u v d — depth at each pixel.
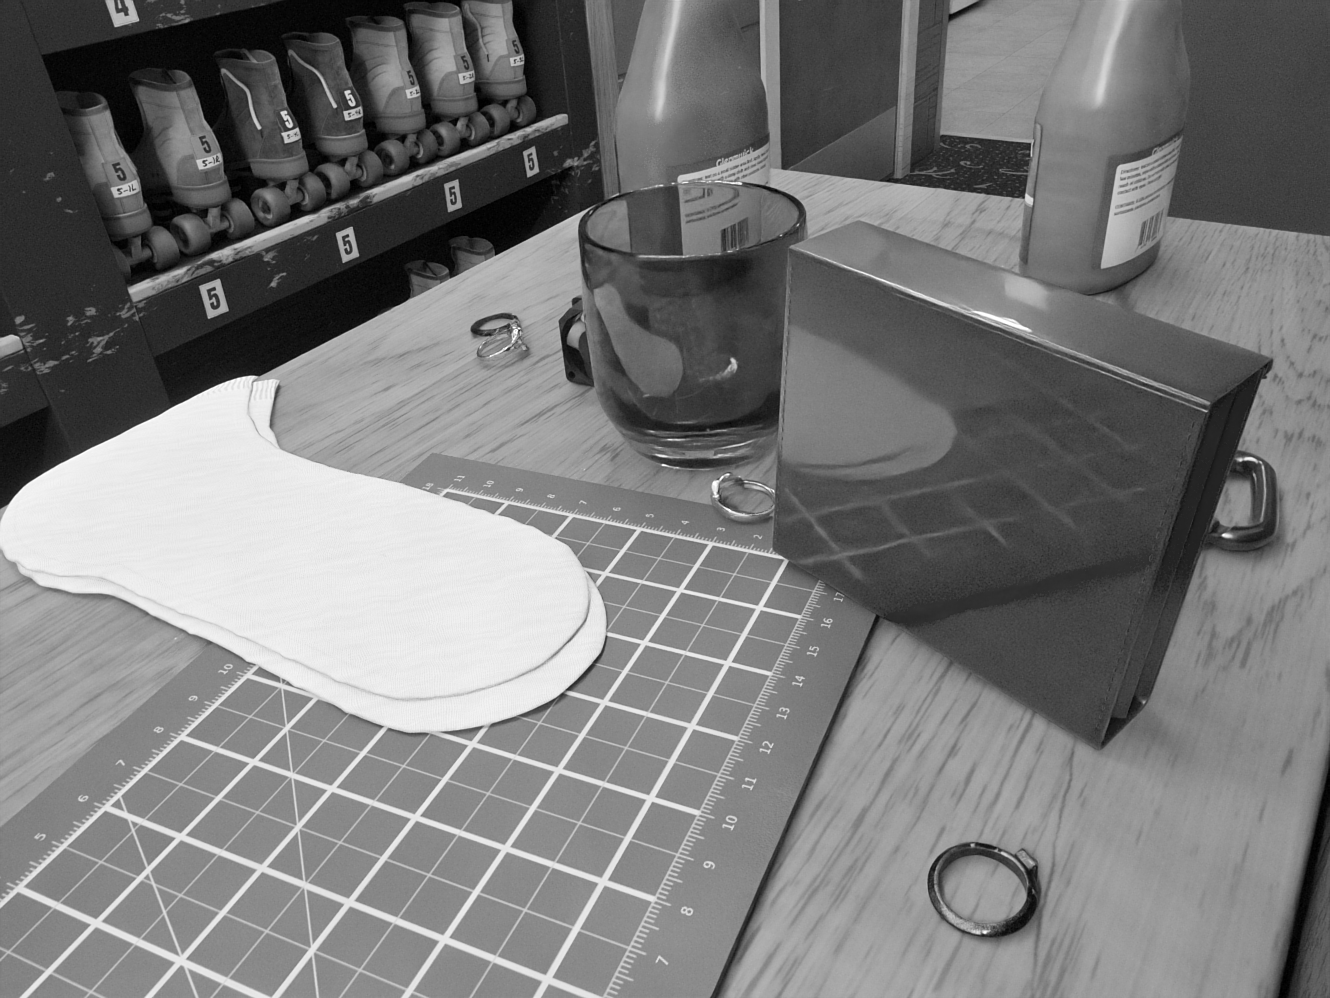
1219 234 0.540
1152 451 0.220
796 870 0.244
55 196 1.306
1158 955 0.221
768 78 2.585
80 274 1.356
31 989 0.227
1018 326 0.235
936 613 0.287
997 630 0.272
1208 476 0.236
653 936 0.227
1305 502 0.347
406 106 1.762
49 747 0.293
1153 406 0.216
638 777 0.264
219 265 1.518
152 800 0.269
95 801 0.270
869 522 0.292
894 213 0.598
